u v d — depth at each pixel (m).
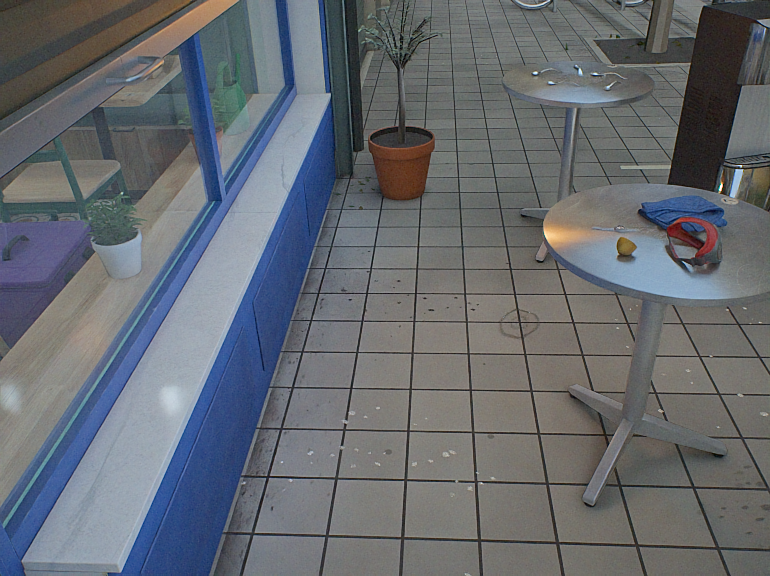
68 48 0.920
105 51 1.010
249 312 2.126
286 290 2.616
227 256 2.189
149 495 1.376
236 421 1.973
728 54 2.367
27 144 0.778
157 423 1.548
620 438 1.977
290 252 2.684
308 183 3.050
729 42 2.354
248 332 2.116
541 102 2.671
